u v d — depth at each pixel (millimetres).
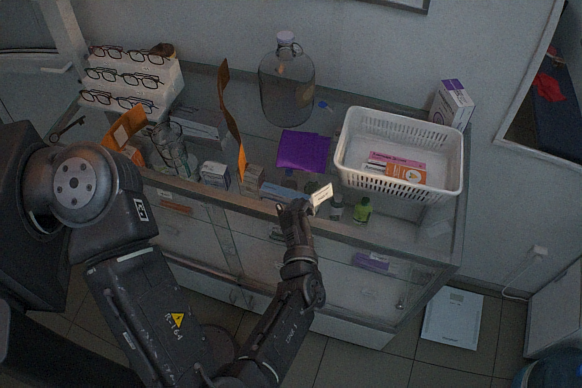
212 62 1183
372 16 882
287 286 667
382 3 828
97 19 1161
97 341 1648
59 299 458
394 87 1036
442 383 1521
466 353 1589
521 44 782
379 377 1557
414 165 905
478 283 1747
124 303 373
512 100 915
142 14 1095
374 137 985
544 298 1507
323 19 935
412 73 977
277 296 649
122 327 388
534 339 1466
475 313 1669
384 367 1581
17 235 361
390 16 865
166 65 1033
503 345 1592
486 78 900
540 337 1416
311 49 1026
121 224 384
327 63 1047
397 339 1649
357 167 940
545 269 1473
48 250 425
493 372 1524
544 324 1422
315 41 1000
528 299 1709
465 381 1516
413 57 936
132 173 435
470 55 867
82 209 375
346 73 1054
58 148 410
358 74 1043
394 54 949
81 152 382
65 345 479
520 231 1335
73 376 478
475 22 791
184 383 386
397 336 1657
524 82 844
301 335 594
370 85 1059
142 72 1061
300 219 733
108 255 381
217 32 1076
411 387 1523
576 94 800
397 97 1060
